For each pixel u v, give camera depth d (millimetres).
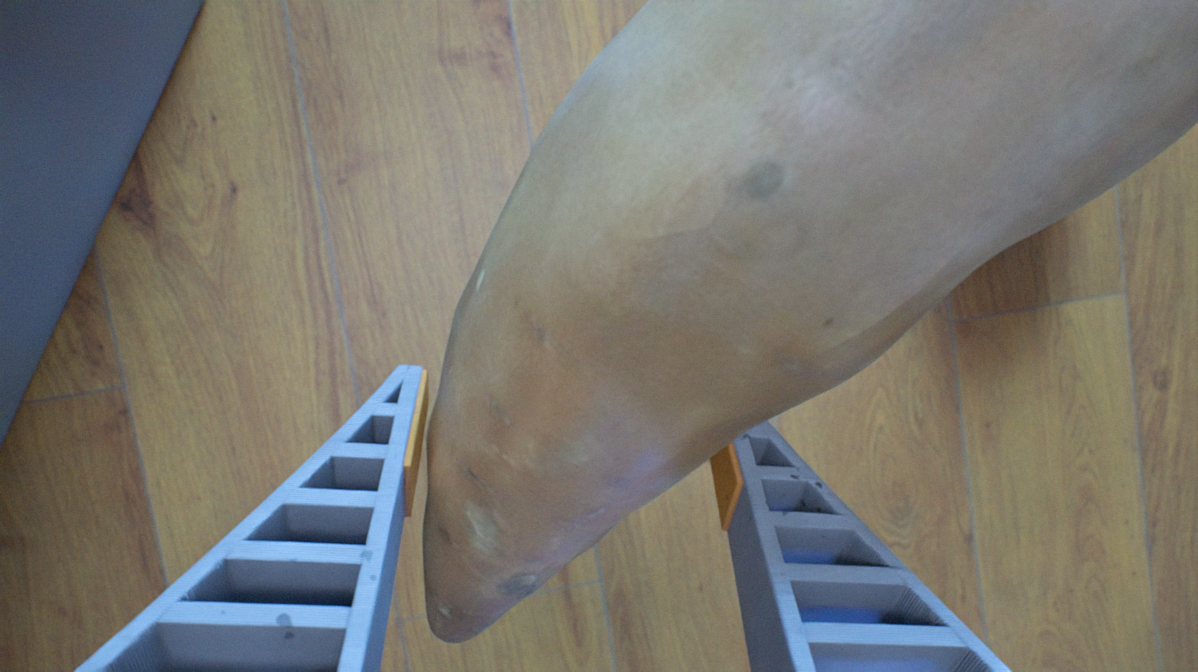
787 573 119
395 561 125
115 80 252
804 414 338
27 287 257
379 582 109
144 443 304
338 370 311
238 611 103
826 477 342
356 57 303
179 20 279
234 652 105
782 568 119
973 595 355
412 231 311
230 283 304
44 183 237
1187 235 356
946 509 350
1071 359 353
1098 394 356
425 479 319
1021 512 355
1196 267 357
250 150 301
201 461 307
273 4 298
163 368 303
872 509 345
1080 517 359
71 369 298
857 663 114
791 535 127
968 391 347
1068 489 357
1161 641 370
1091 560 362
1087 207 348
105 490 303
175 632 102
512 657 329
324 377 311
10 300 249
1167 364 359
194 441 306
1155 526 365
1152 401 360
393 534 120
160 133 296
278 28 299
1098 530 361
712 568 338
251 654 106
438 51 307
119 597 307
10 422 294
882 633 112
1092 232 349
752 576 125
